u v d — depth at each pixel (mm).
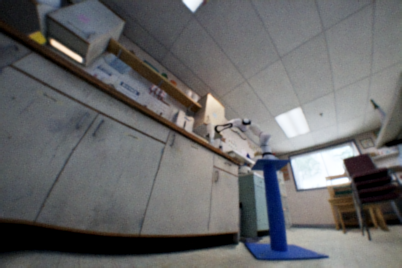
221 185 1254
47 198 419
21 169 382
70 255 422
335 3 1122
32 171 408
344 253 735
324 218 2860
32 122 447
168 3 1323
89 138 610
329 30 1363
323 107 2439
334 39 1434
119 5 1324
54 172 465
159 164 860
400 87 364
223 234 1157
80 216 483
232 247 1040
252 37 1574
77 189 510
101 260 468
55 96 539
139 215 665
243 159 2769
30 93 460
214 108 2148
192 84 2288
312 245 1092
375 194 1291
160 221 734
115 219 578
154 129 918
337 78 1881
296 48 1613
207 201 1056
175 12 1400
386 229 1307
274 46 1634
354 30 1291
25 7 655
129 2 1303
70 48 975
